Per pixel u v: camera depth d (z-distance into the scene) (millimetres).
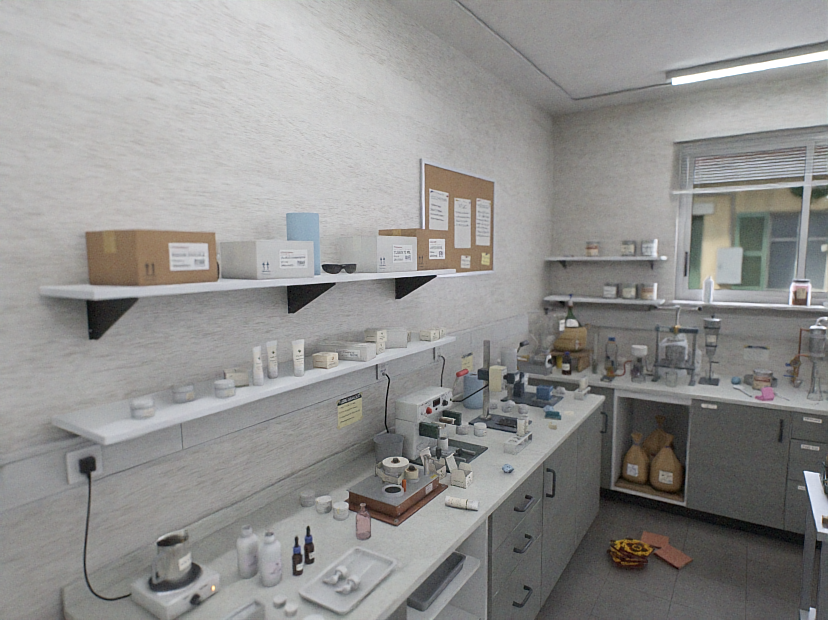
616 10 2535
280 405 1952
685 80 3360
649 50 3041
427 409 2334
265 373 1818
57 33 1310
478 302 3429
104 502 1473
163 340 1594
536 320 3118
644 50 3040
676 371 3872
